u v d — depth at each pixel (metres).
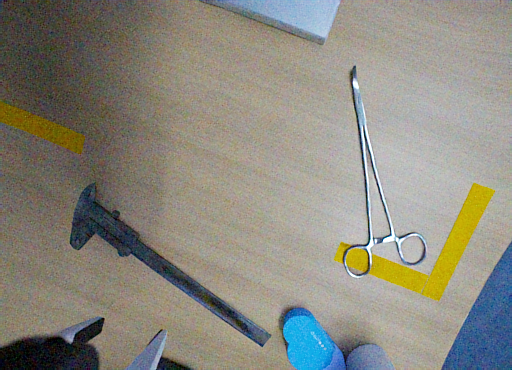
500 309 1.099
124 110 0.255
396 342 0.261
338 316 0.263
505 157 0.227
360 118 0.232
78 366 0.066
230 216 0.260
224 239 0.264
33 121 0.266
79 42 0.250
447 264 0.244
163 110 0.252
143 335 0.289
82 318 0.295
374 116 0.233
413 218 0.242
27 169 0.275
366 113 0.234
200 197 0.260
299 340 0.257
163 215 0.266
